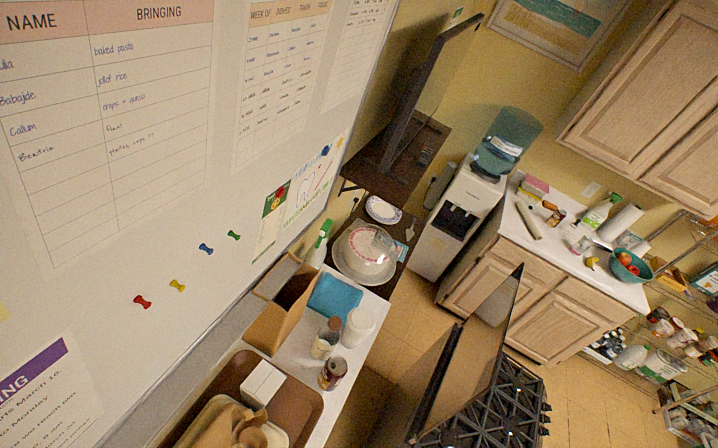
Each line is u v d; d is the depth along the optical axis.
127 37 0.284
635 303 1.953
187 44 0.340
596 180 2.284
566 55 1.992
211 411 0.848
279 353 1.083
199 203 0.505
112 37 0.273
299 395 1.015
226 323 0.839
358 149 1.292
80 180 0.313
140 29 0.290
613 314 2.042
